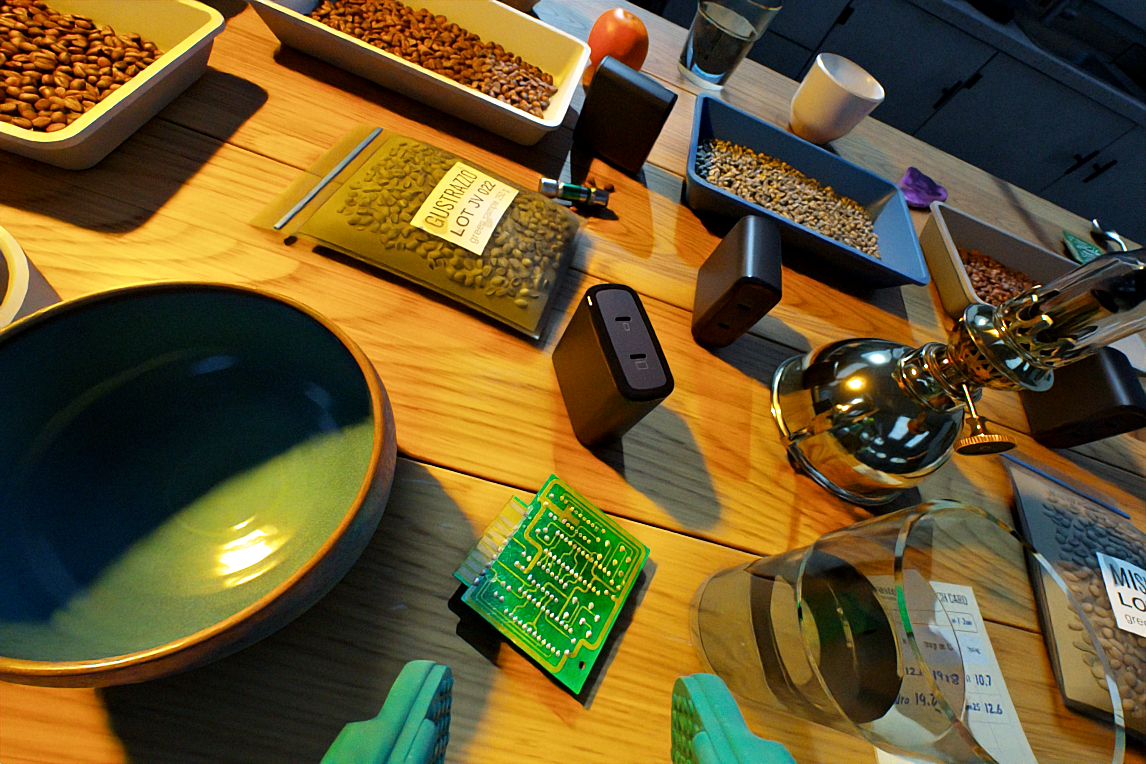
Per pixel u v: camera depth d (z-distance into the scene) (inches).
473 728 6.94
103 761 5.69
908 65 58.25
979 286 17.99
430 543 8.01
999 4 54.96
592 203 13.44
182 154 10.37
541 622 7.63
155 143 10.30
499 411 9.63
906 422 9.86
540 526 8.40
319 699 6.58
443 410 9.27
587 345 8.70
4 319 5.45
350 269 10.23
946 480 12.69
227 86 11.79
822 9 55.17
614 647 8.08
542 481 9.17
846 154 21.34
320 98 12.60
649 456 10.20
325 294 9.74
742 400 11.86
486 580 7.69
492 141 13.95
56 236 8.64
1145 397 13.05
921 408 9.83
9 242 5.88
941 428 9.88
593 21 20.13
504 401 9.78
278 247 9.95
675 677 8.14
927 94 60.49
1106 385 13.40
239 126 11.26
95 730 5.80
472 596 7.51
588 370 8.78
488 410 9.57
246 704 6.33
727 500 10.25
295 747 6.27
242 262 9.53
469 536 8.26
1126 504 14.65
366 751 3.08
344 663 6.86
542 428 9.74
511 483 8.98
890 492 10.95
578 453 9.71
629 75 13.16
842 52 58.36
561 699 7.46
